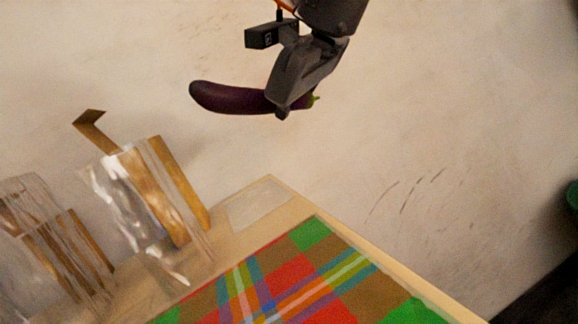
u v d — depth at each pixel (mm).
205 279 439
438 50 938
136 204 775
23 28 688
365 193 922
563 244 1131
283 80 452
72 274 608
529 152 1056
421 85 935
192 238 618
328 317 261
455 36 948
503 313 1078
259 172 842
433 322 211
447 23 938
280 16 534
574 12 1048
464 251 1028
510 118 1025
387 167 932
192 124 790
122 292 553
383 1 883
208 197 816
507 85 1010
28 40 692
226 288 386
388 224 950
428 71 936
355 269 300
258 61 815
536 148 1062
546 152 1074
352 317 249
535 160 1066
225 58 795
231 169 823
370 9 876
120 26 732
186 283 458
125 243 777
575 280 1143
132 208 774
